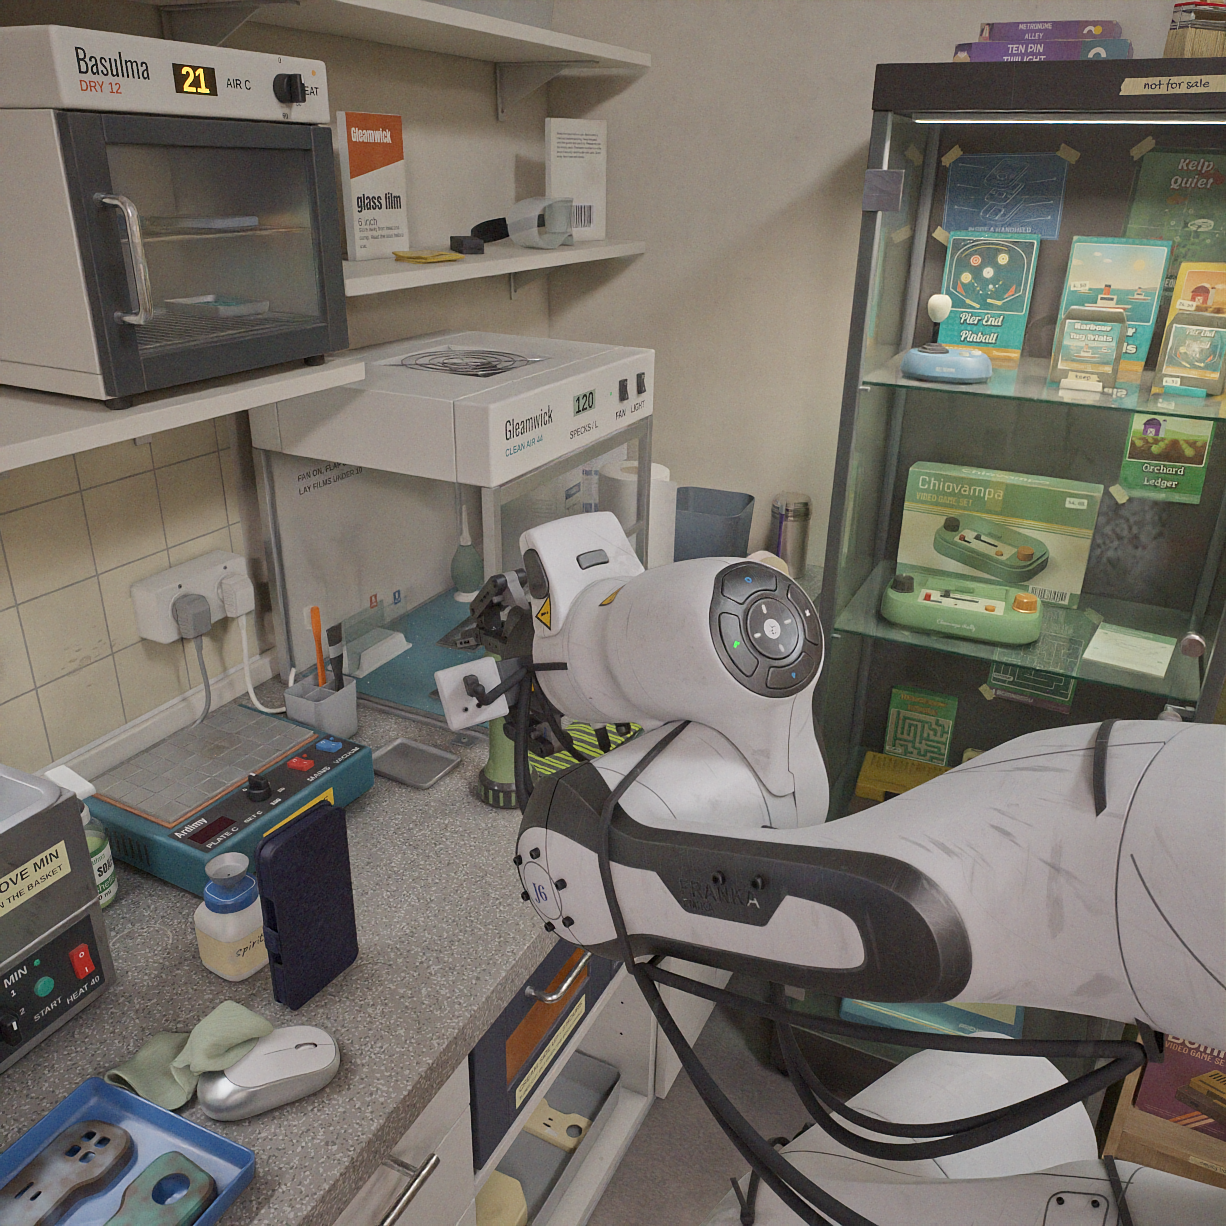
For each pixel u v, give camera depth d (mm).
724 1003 452
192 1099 801
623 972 1451
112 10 1069
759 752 527
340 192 1418
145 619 1227
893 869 376
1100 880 339
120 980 914
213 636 1354
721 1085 1871
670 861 449
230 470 1325
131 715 1258
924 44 1547
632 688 551
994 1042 390
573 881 492
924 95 1219
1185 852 320
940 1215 439
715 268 1808
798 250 1735
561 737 641
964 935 366
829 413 1810
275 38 1266
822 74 1623
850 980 395
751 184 1731
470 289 1737
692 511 1913
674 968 1564
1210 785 327
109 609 1200
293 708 1252
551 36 1417
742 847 424
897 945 374
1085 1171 430
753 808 528
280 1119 785
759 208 1739
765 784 532
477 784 1212
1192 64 1097
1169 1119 1711
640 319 1904
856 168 1650
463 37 1342
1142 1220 393
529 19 1739
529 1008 1172
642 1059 1617
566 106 1824
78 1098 782
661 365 1918
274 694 1405
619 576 632
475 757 1267
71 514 1131
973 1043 393
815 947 401
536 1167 1521
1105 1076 369
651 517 1657
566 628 600
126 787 1067
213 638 1355
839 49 1600
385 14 1143
